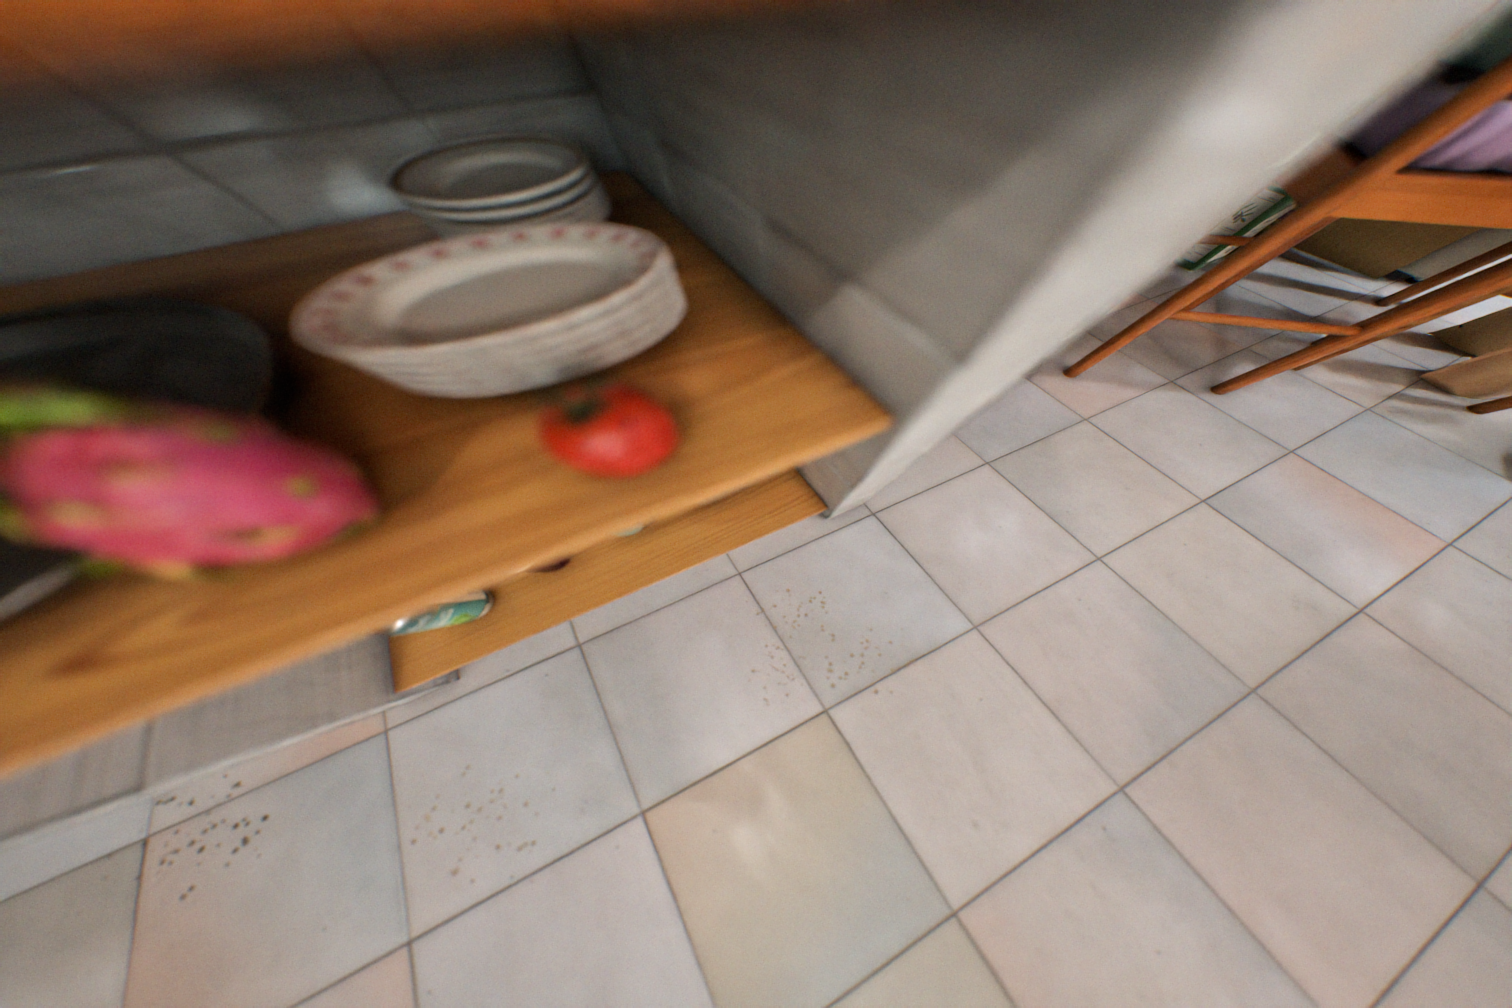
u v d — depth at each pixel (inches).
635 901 15.63
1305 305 35.72
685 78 7.12
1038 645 20.56
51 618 6.02
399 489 7.20
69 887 15.99
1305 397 29.70
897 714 18.96
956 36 3.18
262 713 12.95
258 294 10.54
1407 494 25.16
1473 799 17.07
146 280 10.95
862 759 18.03
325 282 10.82
